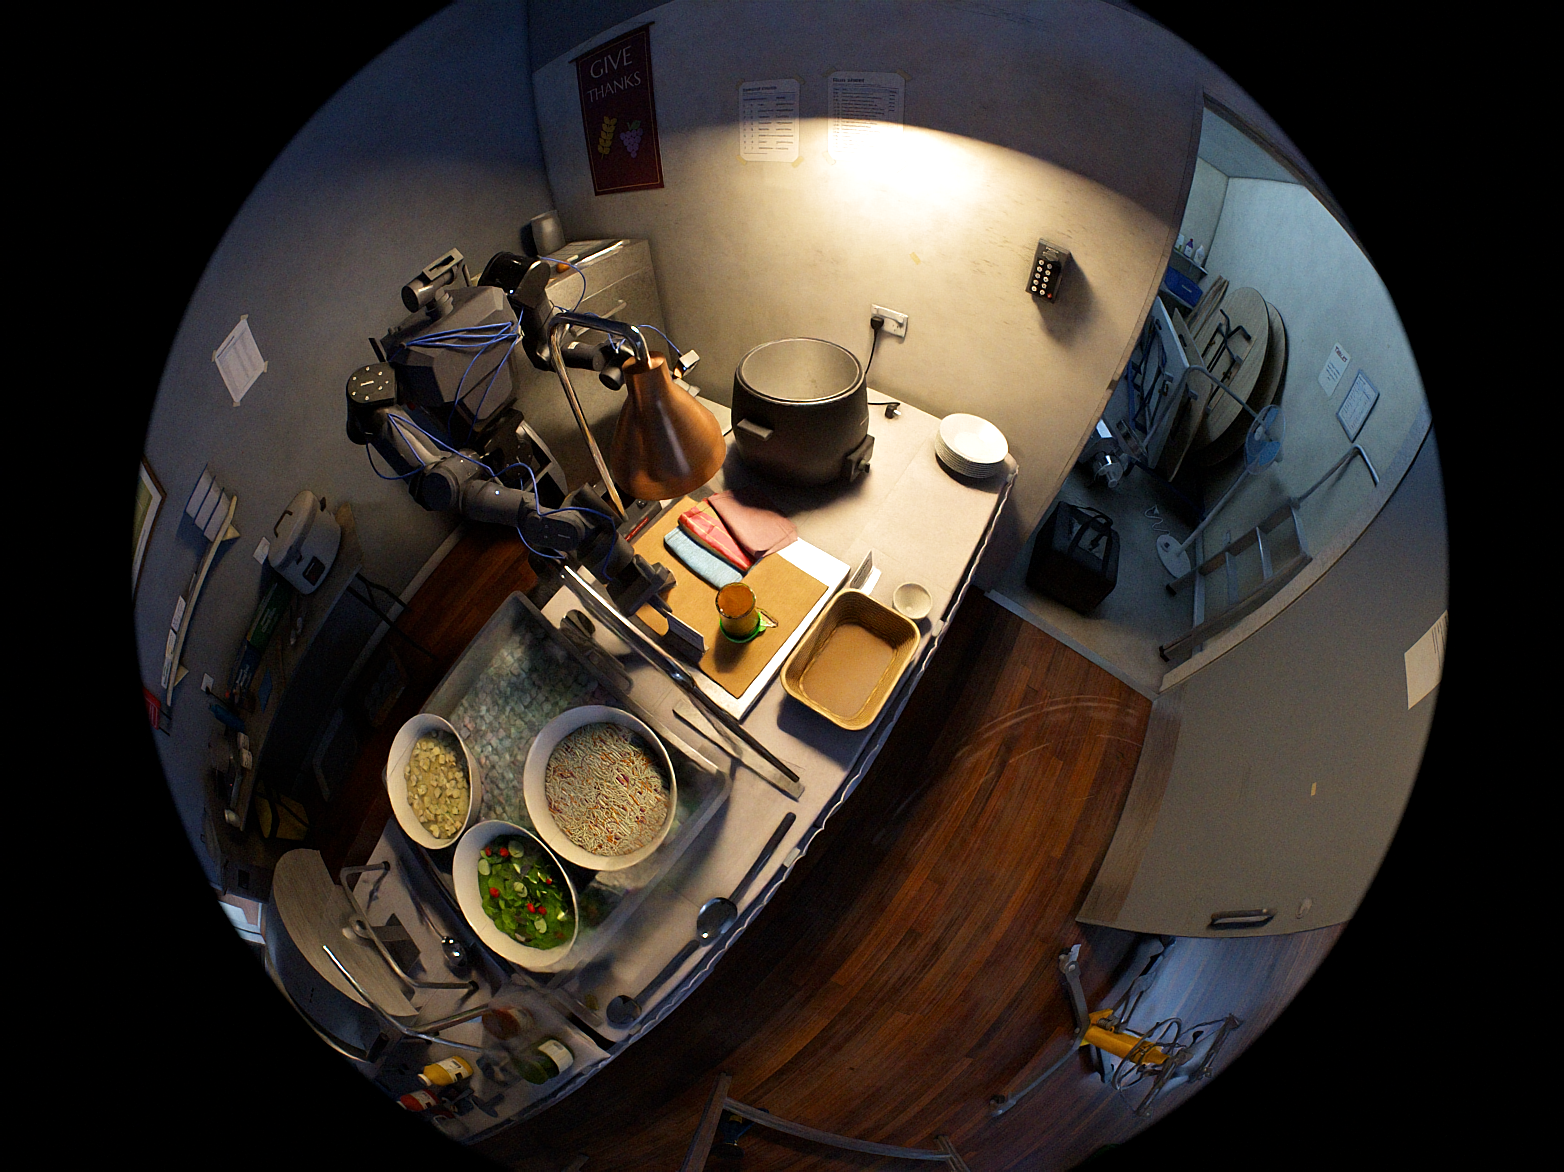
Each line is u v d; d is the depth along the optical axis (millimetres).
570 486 1704
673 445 549
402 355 494
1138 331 688
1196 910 498
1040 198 600
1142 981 605
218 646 516
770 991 990
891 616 862
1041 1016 789
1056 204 587
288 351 595
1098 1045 503
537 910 496
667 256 1367
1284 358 929
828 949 1084
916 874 1221
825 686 845
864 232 946
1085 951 928
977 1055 732
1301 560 828
